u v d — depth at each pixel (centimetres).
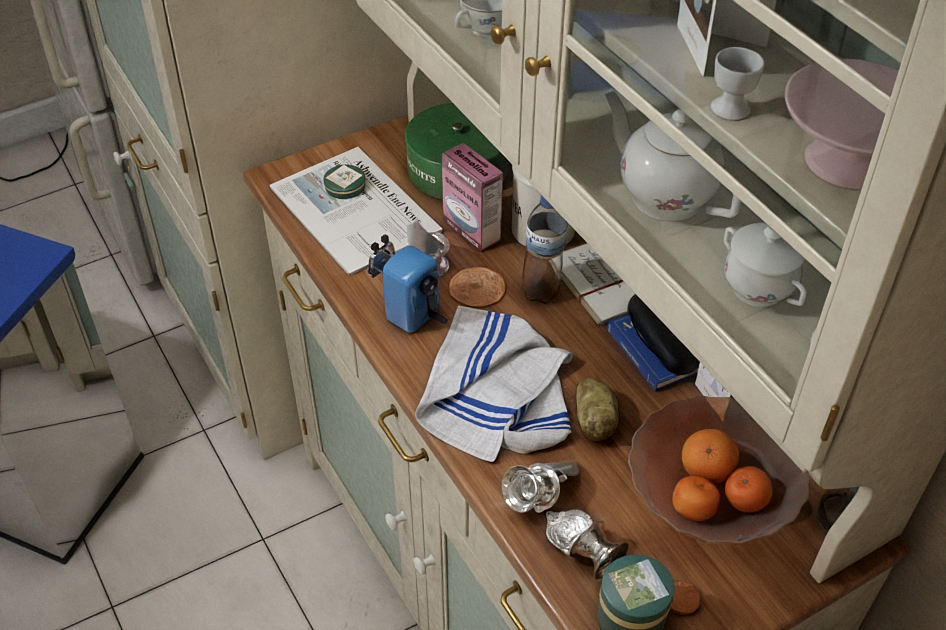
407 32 167.8
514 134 149.9
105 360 242.0
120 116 249.5
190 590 245.5
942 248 98.9
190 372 287.2
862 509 136.9
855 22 94.6
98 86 253.2
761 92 121.7
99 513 256.9
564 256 187.0
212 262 220.8
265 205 197.9
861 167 111.0
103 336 295.3
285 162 205.1
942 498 145.5
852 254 99.9
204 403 280.5
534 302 181.9
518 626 155.7
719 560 150.2
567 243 190.7
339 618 241.4
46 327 218.6
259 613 242.0
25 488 227.7
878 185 93.6
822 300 134.0
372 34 202.6
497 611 178.4
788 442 120.5
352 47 202.3
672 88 122.3
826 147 112.9
